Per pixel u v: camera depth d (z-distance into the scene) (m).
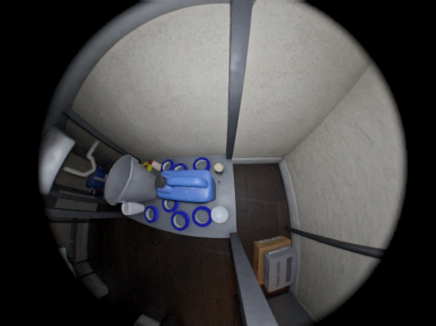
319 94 0.148
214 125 0.377
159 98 0.209
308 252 0.241
